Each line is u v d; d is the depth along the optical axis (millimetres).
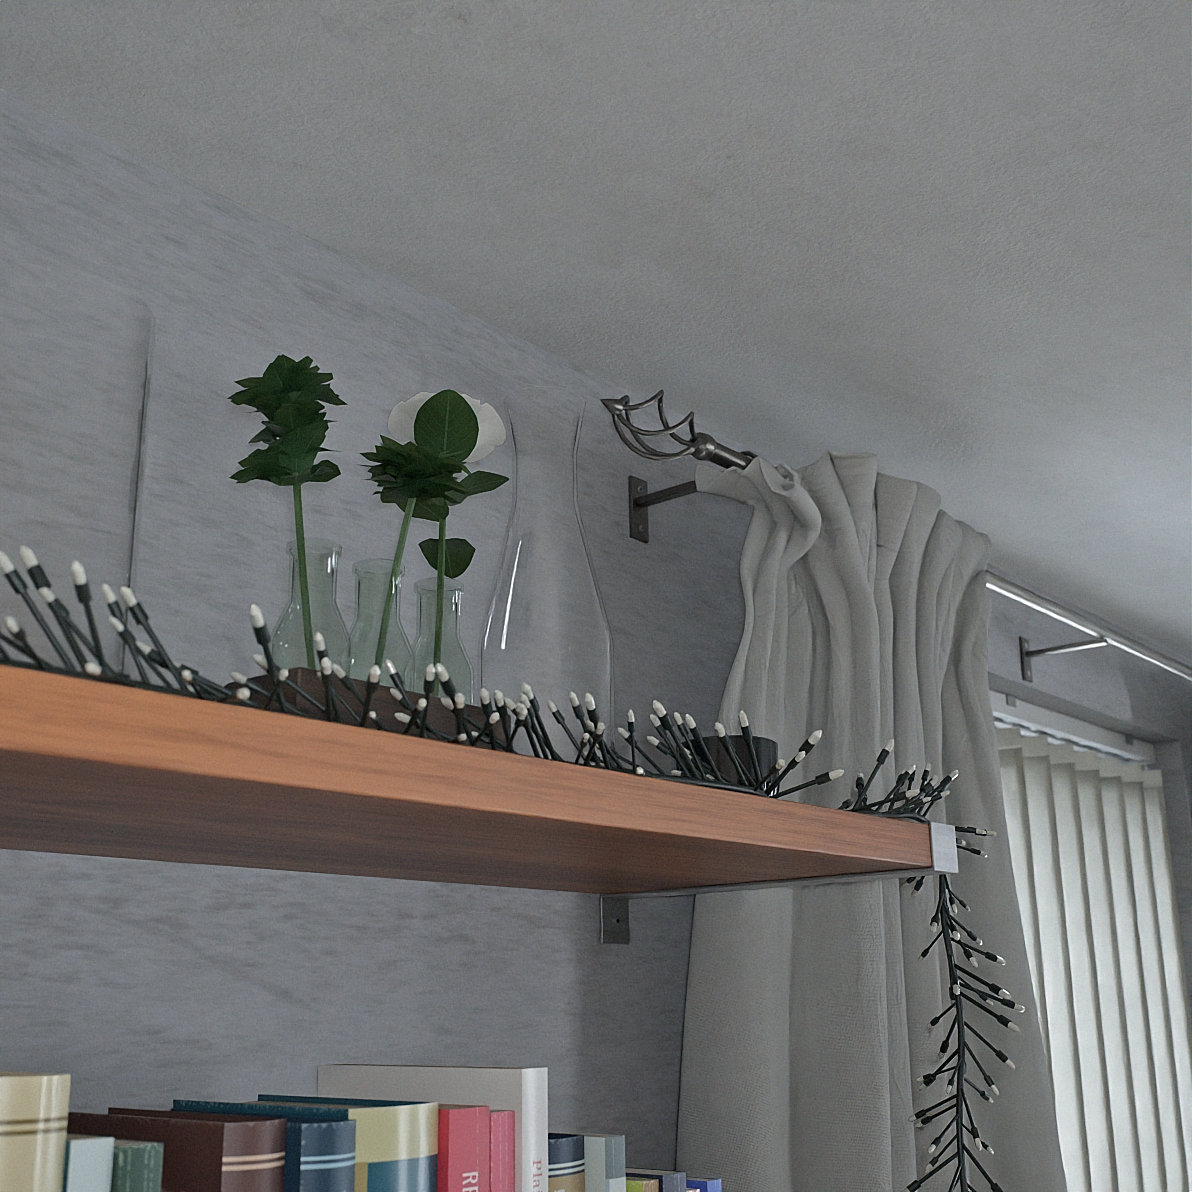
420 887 941
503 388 1103
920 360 1181
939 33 781
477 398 1077
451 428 848
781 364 1184
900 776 931
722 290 1060
